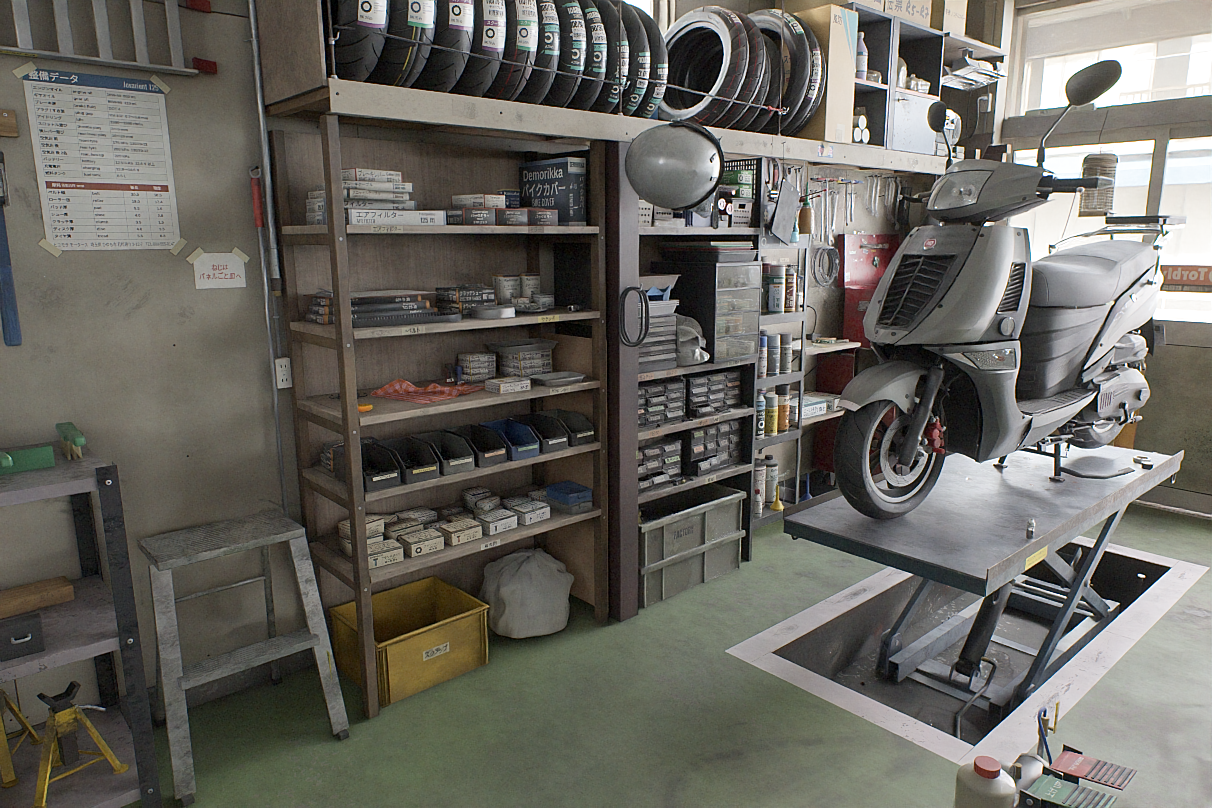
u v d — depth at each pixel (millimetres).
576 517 2696
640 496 2899
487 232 2307
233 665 2023
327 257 2416
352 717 2301
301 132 2323
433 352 2700
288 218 2285
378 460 2339
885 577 3229
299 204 2339
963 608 3490
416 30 2020
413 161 2552
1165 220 3099
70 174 1974
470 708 2342
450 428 2568
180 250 2161
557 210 2492
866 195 4296
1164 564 3344
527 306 2647
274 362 2345
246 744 2180
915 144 3727
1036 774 1895
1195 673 2511
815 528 2472
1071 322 2732
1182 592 3081
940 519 2535
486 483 2922
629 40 2561
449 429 2566
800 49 3017
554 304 3022
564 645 2702
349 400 2109
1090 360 2793
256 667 2463
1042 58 5040
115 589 1776
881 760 2101
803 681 2476
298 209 2339
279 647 2111
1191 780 2019
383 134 2487
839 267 4072
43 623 1861
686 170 2349
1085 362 2789
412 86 2222
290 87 2067
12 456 1747
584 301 2881
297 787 2008
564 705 2355
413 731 2234
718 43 3108
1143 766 2073
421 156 2568
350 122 2378
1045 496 2754
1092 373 2803
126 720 2240
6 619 1882
